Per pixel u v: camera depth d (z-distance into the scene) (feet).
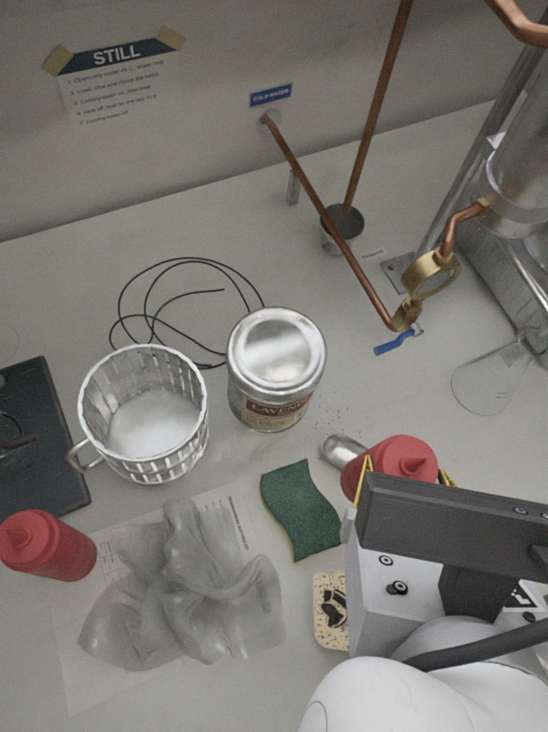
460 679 0.734
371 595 0.918
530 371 2.571
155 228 2.739
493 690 0.714
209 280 2.638
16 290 2.528
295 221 2.830
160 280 2.615
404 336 2.127
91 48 2.100
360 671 0.656
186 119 2.561
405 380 2.498
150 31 2.139
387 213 2.901
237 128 2.741
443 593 0.910
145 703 1.901
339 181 2.967
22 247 2.628
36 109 2.212
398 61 2.825
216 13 2.191
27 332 2.445
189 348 2.477
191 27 2.195
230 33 2.288
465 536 0.818
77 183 2.610
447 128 3.200
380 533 0.822
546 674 0.771
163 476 2.092
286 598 2.074
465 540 0.818
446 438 2.396
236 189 2.886
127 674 1.929
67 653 1.941
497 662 0.753
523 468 2.368
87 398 1.952
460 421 2.436
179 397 2.362
